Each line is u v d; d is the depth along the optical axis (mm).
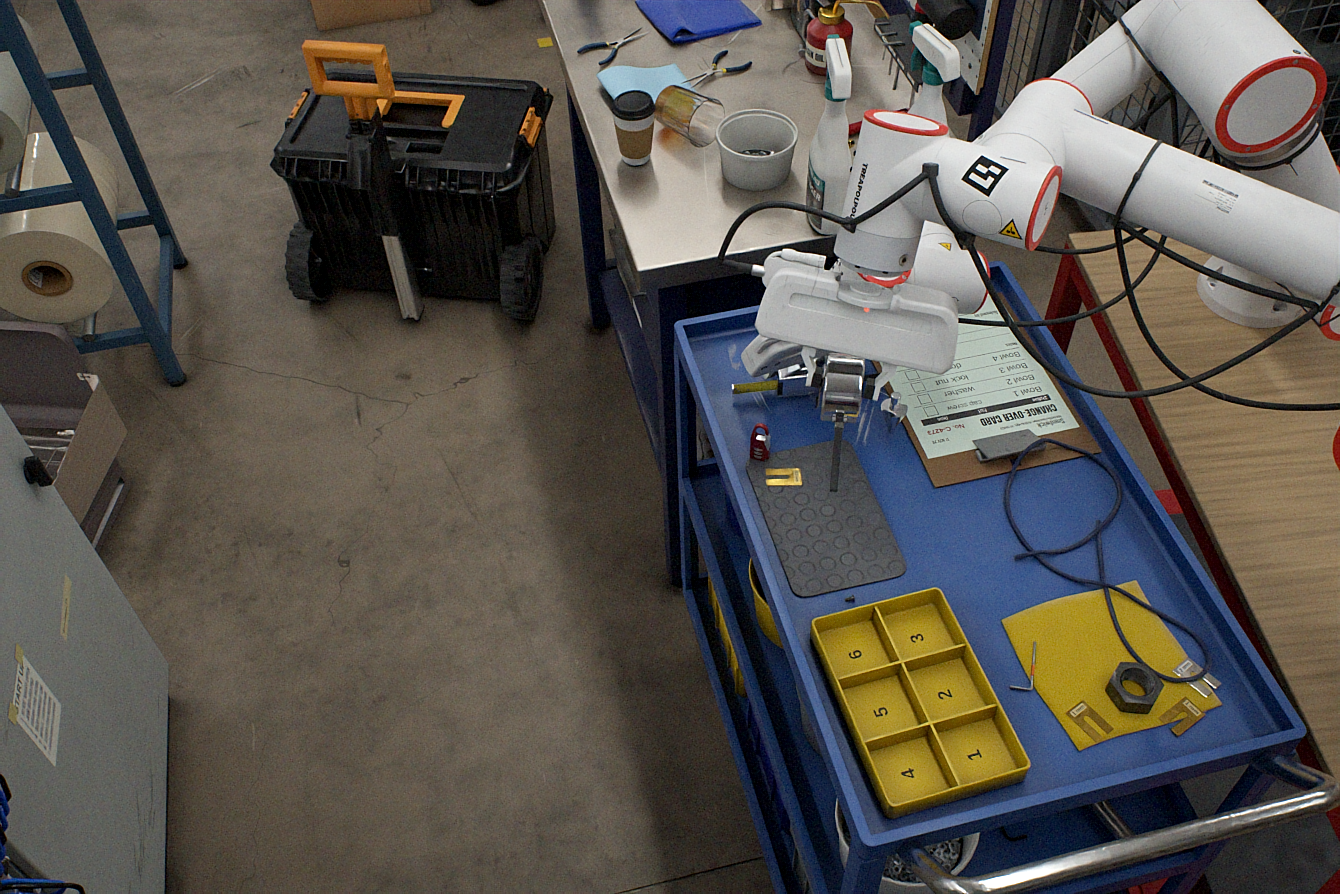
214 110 3651
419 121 2920
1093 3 3028
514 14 3958
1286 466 1621
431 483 2709
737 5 2248
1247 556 1530
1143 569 1510
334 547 2603
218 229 3293
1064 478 1604
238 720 2344
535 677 2389
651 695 2358
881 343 1246
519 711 2342
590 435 2789
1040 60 3137
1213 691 1400
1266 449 1641
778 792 1939
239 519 2657
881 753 1356
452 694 2369
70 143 2408
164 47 3881
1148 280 1859
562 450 2762
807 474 1615
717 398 1711
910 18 1943
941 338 1231
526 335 3003
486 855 2162
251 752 2301
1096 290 1848
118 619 2075
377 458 2760
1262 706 1385
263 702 2368
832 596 1495
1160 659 1426
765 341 1570
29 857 1553
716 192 1910
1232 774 1958
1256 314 1774
